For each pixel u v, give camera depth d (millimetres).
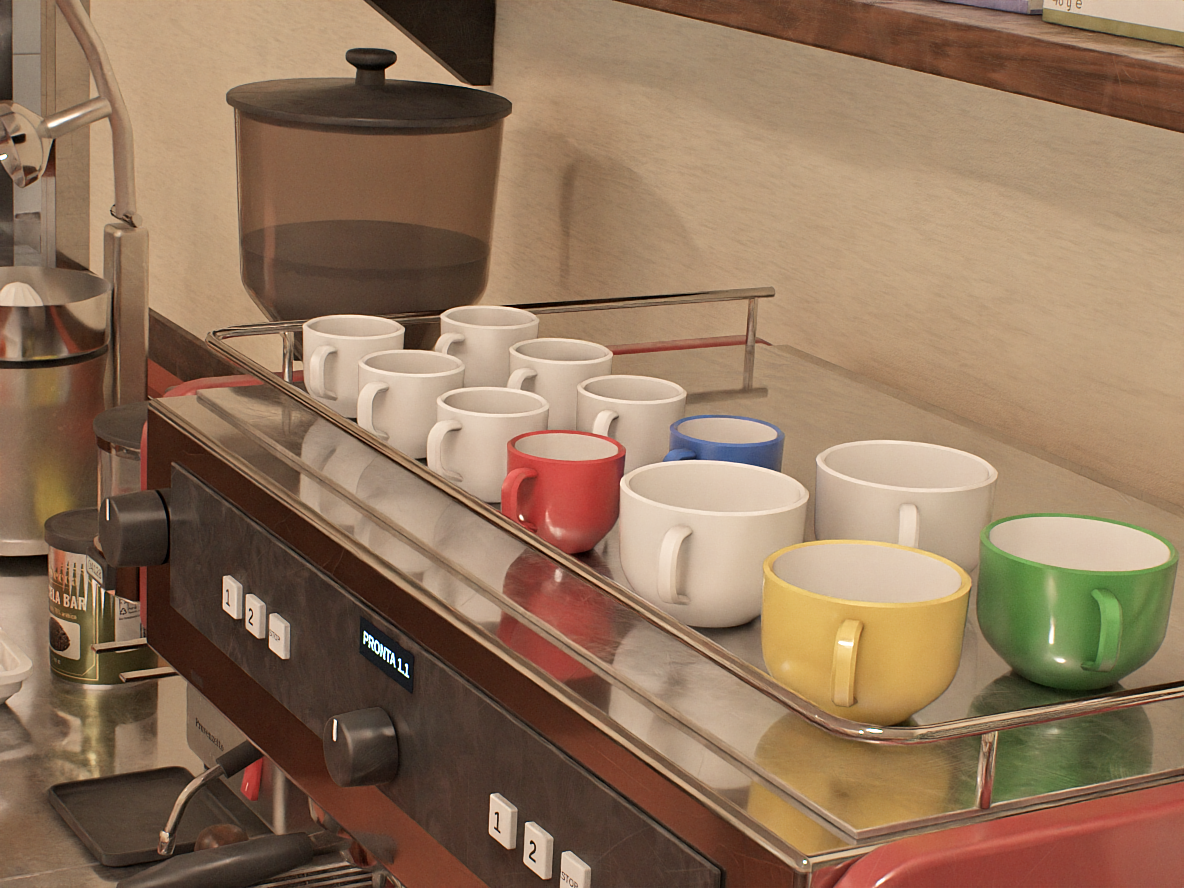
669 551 1140
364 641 1289
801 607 1057
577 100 2111
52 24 3148
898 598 1125
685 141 1969
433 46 2200
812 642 1057
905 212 1731
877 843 982
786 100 1844
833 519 1233
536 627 1195
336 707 1330
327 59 2543
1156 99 1185
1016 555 1178
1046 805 1023
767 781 1033
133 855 1984
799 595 1056
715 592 1166
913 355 1738
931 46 1330
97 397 2685
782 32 1449
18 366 2607
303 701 1369
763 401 1606
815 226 1826
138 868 1983
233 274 2814
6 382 2604
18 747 2199
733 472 1235
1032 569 1108
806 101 1822
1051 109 1590
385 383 1413
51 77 3169
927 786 1026
